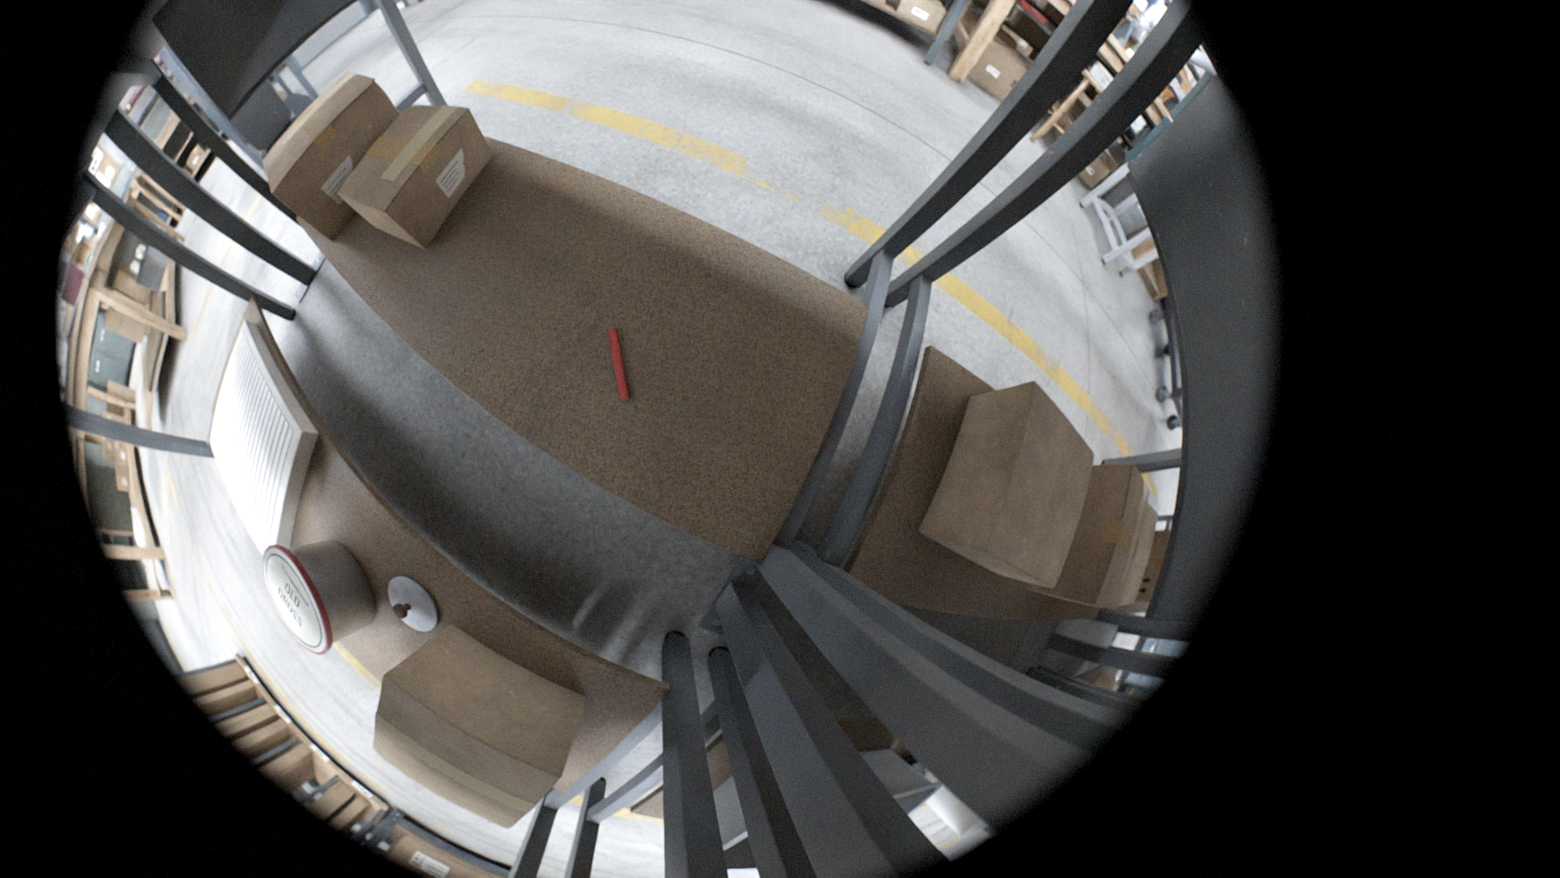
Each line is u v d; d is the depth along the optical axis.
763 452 0.434
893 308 0.714
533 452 0.598
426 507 0.542
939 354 0.483
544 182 0.569
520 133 0.866
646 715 0.285
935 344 0.687
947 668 0.115
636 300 0.499
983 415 0.399
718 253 0.528
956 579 0.349
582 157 0.830
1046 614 0.267
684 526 0.400
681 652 0.414
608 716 0.281
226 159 0.277
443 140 0.455
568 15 1.160
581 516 0.563
